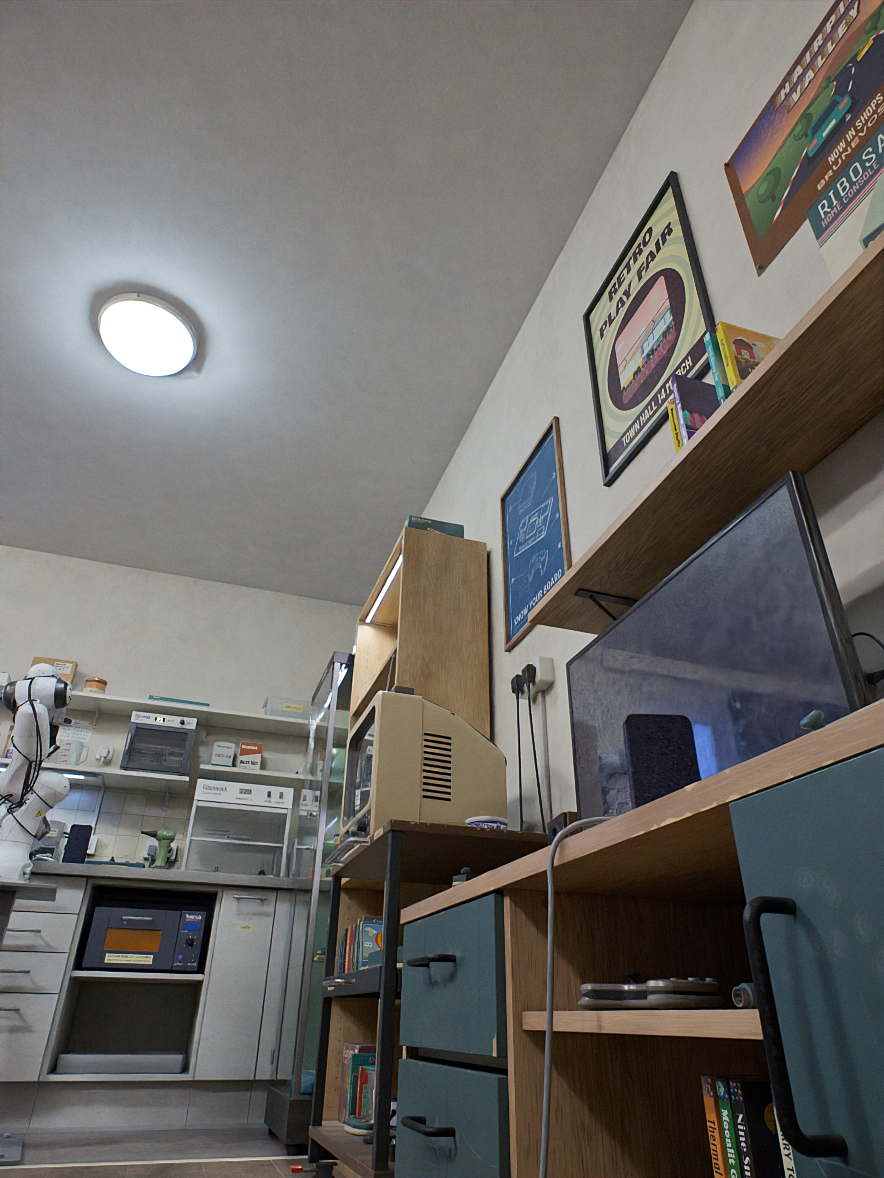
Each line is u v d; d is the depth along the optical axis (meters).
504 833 1.440
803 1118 0.424
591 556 1.379
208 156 2.178
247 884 3.021
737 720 0.961
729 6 1.657
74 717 3.699
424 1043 1.053
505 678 2.237
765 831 0.491
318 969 2.990
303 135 2.122
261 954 2.951
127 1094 2.658
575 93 2.016
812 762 0.470
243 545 3.974
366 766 1.784
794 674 0.880
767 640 0.934
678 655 1.110
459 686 2.268
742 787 0.527
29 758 2.547
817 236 1.002
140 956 2.842
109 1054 2.944
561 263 2.409
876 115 1.154
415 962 1.041
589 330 2.073
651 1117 0.828
